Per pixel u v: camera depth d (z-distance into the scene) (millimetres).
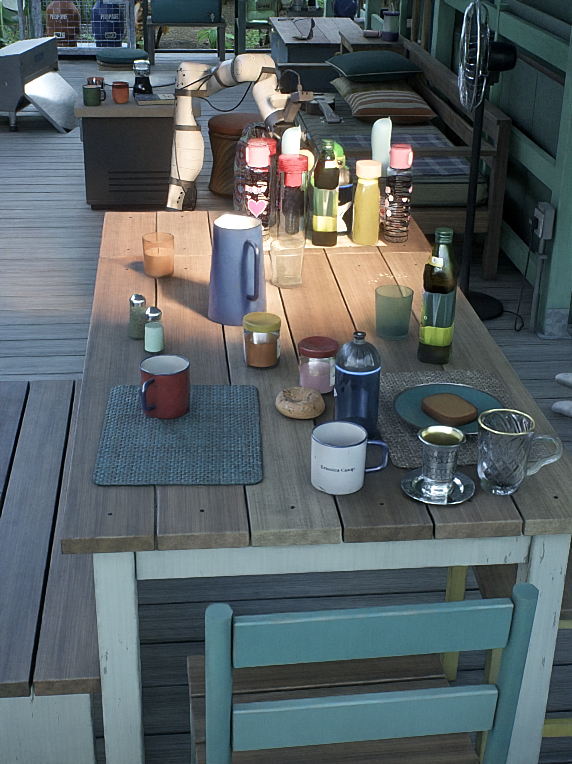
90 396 2030
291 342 2264
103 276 2581
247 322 2118
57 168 6230
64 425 2550
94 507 1695
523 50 4651
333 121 5322
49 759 1956
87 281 4665
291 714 1393
